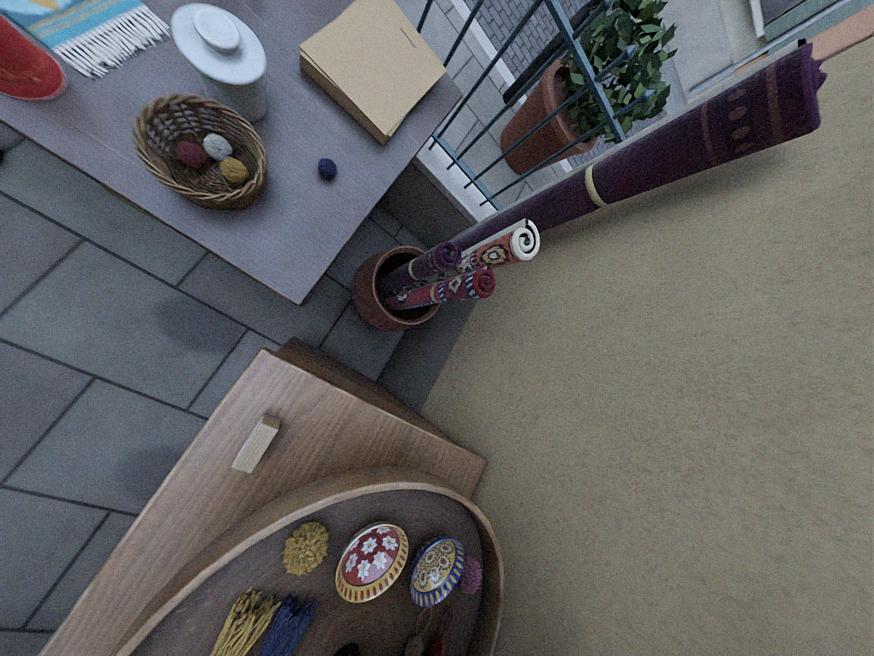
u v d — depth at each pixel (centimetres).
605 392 41.0
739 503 24.3
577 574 30.8
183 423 91.1
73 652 22.7
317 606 22.8
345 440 36.7
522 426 49.7
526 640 30.7
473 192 104.7
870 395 21.7
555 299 62.7
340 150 47.3
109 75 31.6
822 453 22.1
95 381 79.7
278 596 21.2
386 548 25.2
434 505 29.5
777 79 31.5
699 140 39.4
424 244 145.4
